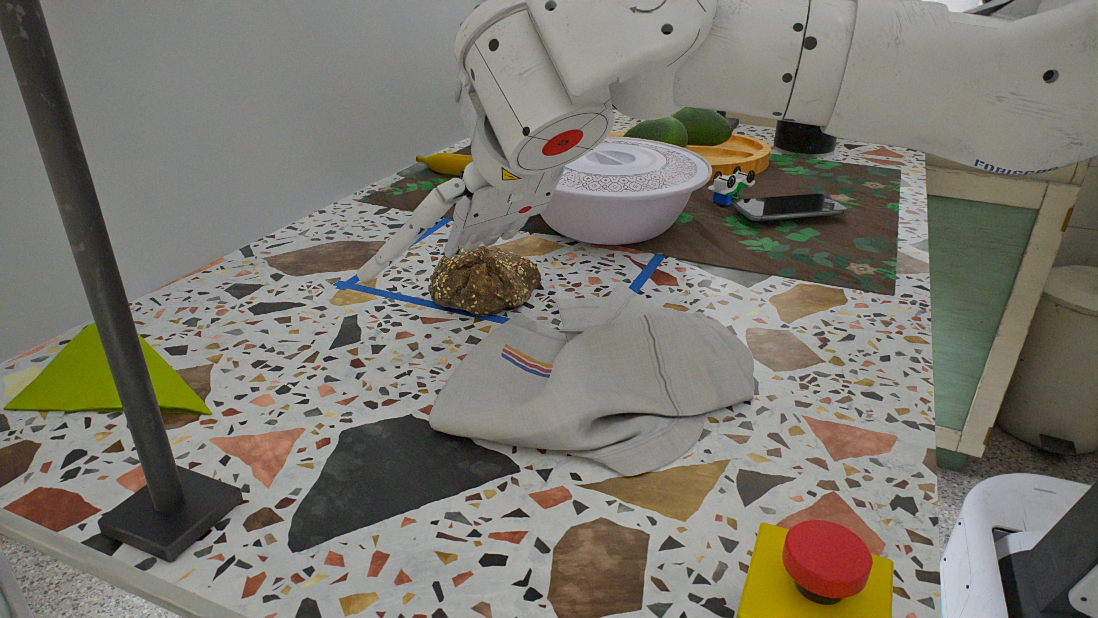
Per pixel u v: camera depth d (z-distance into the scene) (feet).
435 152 3.930
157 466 1.459
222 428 1.826
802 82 1.452
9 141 1.969
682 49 1.408
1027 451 5.708
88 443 1.768
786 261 2.754
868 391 2.007
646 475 1.693
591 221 2.696
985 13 1.580
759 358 2.150
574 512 1.585
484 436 1.748
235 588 1.396
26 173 2.025
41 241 2.101
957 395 5.094
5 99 1.939
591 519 1.568
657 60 1.416
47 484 1.640
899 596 1.400
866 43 1.383
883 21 1.379
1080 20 1.234
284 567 1.442
